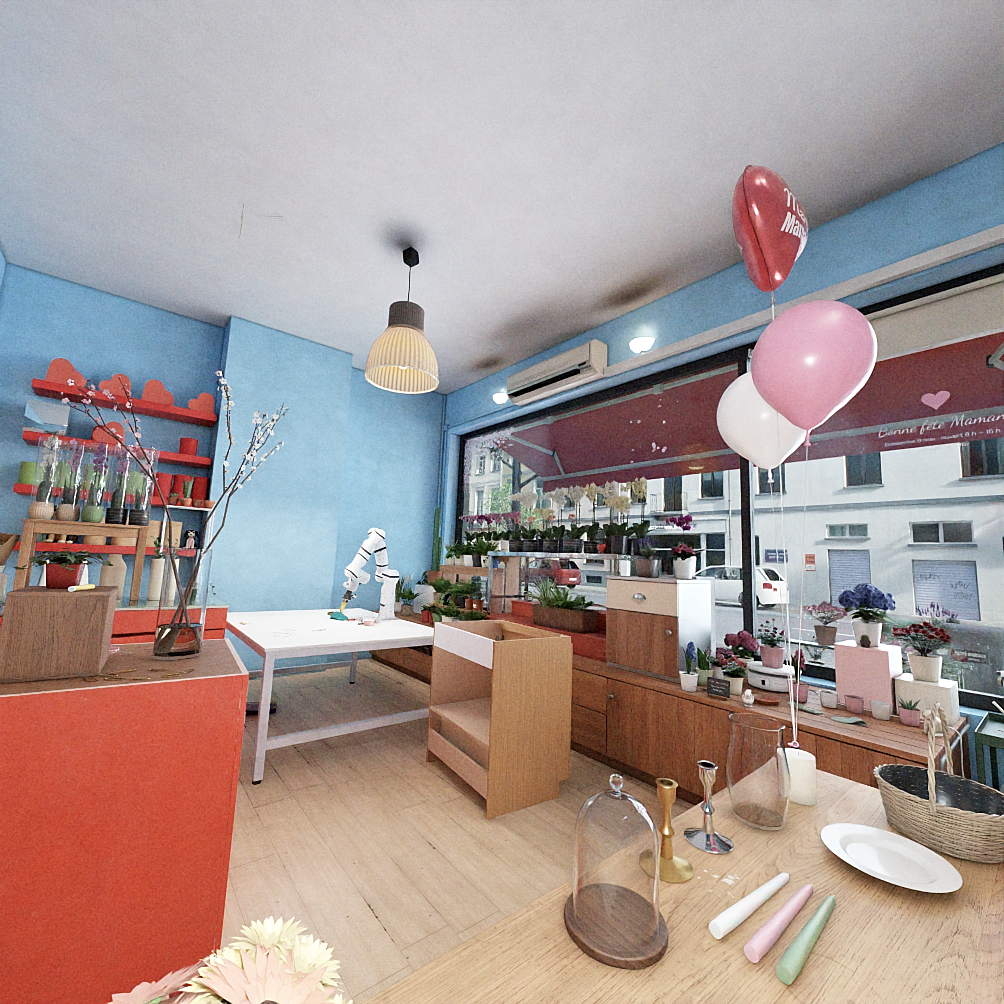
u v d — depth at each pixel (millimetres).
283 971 298
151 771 1363
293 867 1929
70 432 4221
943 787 1033
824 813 1027
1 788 1189
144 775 1353
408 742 3274
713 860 844
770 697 2561
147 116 2606
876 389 3962
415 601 5899
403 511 6300
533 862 2027
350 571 3928
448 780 2740
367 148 2751
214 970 279
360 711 3877
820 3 1958
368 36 2156
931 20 2001
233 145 2770
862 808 1056
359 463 5949
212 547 4537
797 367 1142
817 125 2491
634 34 2102
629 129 2560
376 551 4138
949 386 3712
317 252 3725
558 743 2624
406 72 2309
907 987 600
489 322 4708
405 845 2107
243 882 1829
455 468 6662
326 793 2533
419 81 2350
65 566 1496
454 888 1846
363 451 5994
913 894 776
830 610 3319
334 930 1616
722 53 2164
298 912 1689
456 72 2299
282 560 4934
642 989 581
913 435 4166
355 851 2050
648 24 2061
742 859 851
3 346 3986
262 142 2741
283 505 4977
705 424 5119
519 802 2454
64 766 1259
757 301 3475
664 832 820
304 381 5207
